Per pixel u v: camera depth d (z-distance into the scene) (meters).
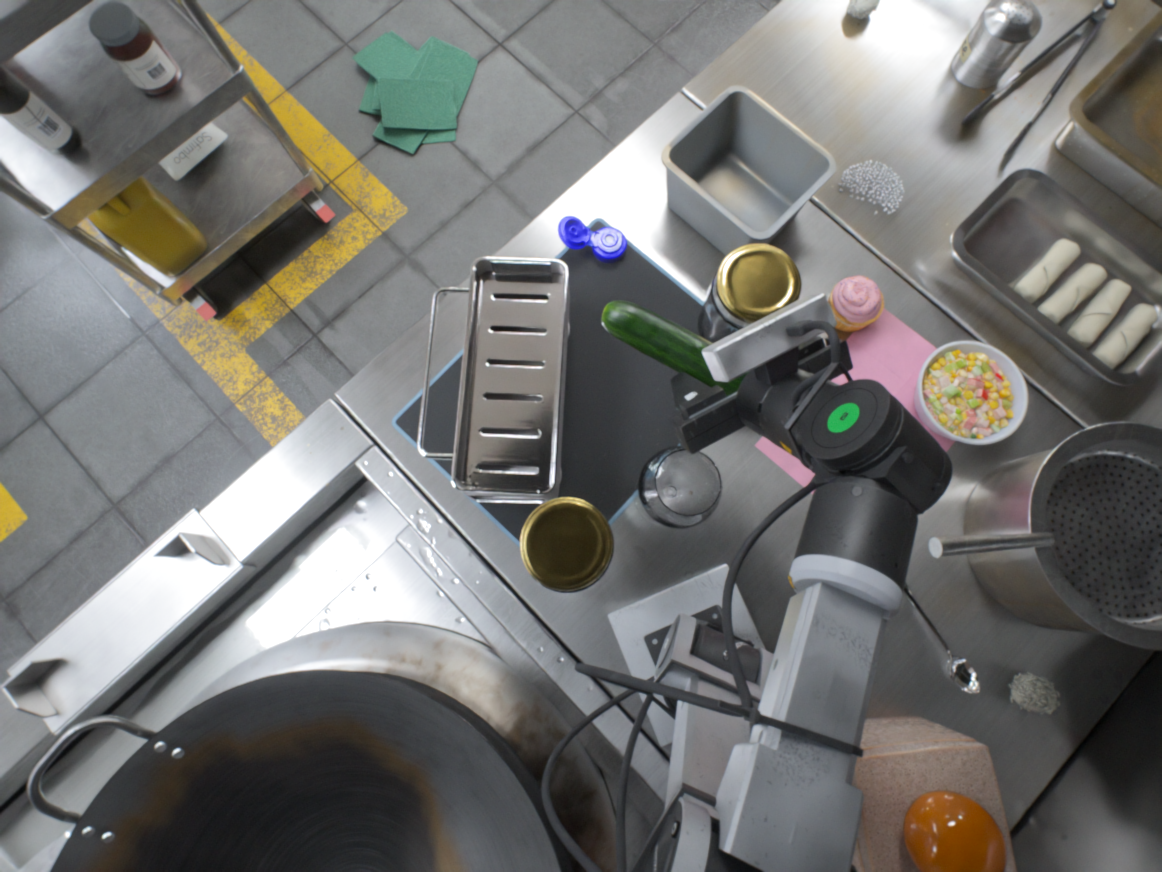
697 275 0.845
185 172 1.572
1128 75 0.899
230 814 0.670
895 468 0.378
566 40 1.878
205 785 0.658
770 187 0.865
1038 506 0.640
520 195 1.769
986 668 0.734
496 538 0.773
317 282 1.719
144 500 1.595
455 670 0.685
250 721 0.652
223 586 0.766
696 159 0.846
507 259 0.726
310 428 0.805
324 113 1.833
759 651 0.610
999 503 0.706
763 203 0.862
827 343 0.552
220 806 0.666
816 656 0.344
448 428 0.800
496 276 0.750
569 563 0.624
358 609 0.800
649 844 0.349
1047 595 0.653
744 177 0.871
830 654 0.345
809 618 0.353
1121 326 0.801
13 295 1.720
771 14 0.933
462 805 0.649
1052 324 0.782
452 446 0.795
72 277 1.730
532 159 1.793
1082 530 0.668
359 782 0.684
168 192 1.591
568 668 0.739
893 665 0.736
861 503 0.370
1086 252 0.839
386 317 1.694
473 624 0.778
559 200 0.871
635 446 0.792
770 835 0.307
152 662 0.788
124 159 1.219
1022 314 0.812
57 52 1.309
